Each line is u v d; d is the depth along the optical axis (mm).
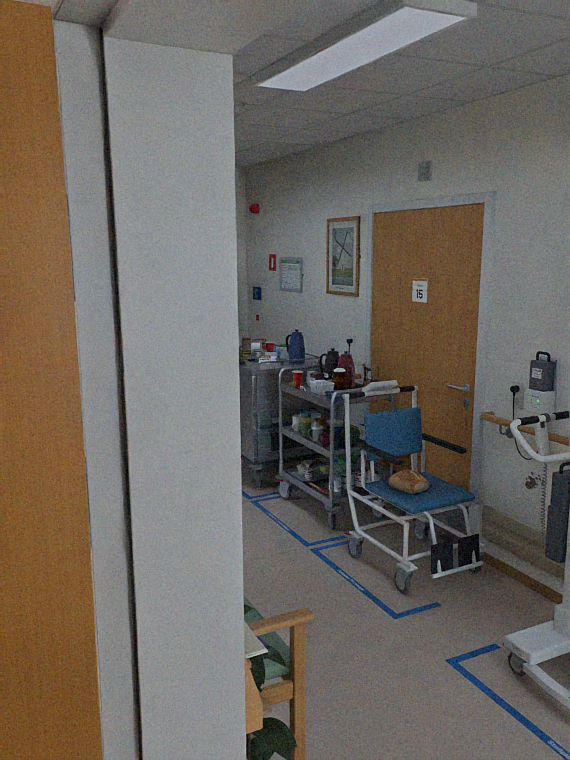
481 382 3865
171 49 776
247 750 1892
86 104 760
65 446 761
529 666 2832
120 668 899
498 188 3658
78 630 807
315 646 3178
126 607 887
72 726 825
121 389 827
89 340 806
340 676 2957
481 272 3784
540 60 2973
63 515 774
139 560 868
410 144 4291
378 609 3497
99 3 685
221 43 763
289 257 5888
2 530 747
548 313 3433
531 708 2758
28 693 793
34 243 710
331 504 4354
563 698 2646
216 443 888
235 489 912
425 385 4344
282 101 3712
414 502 3637
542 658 2835
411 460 4123
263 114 4062
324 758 2492
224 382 877
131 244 793
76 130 760
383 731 2627
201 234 829
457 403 4083
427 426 4366
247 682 1172
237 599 944
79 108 757
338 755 2506
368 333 4859
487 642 3208
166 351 835
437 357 4210
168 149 794
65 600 793
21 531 756
